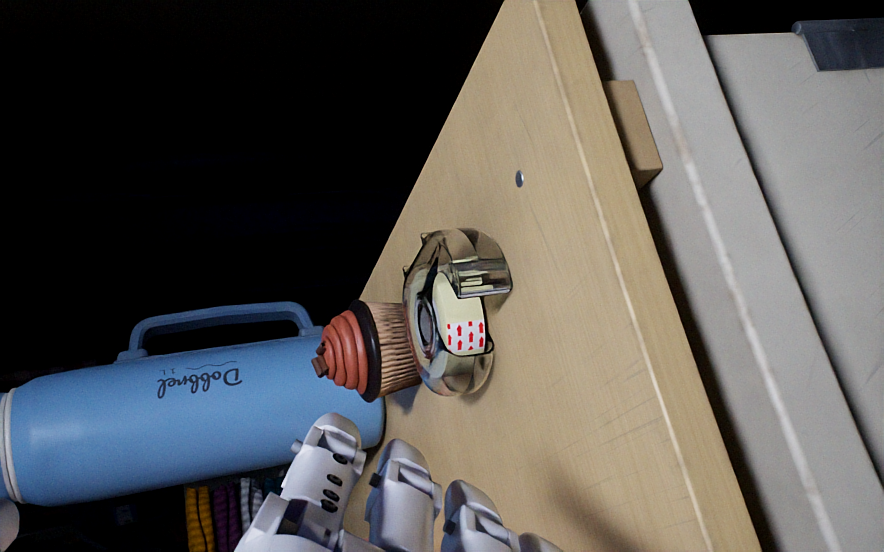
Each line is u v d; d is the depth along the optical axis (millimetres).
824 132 336
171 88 921
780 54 347
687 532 241
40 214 672
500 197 342
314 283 932
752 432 267
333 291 991
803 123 335
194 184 760
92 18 793
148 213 712
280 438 555
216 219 738
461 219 390
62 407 515
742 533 237
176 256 781
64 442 509
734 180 284
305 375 563
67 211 680
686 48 302
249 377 553
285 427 554
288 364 565
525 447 348
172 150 804
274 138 829
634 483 266
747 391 267
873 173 335
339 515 142
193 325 614
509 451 366
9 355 969
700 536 235
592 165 273
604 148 277
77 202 667
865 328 303
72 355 1001
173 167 728
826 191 324
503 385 364
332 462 163
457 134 382
